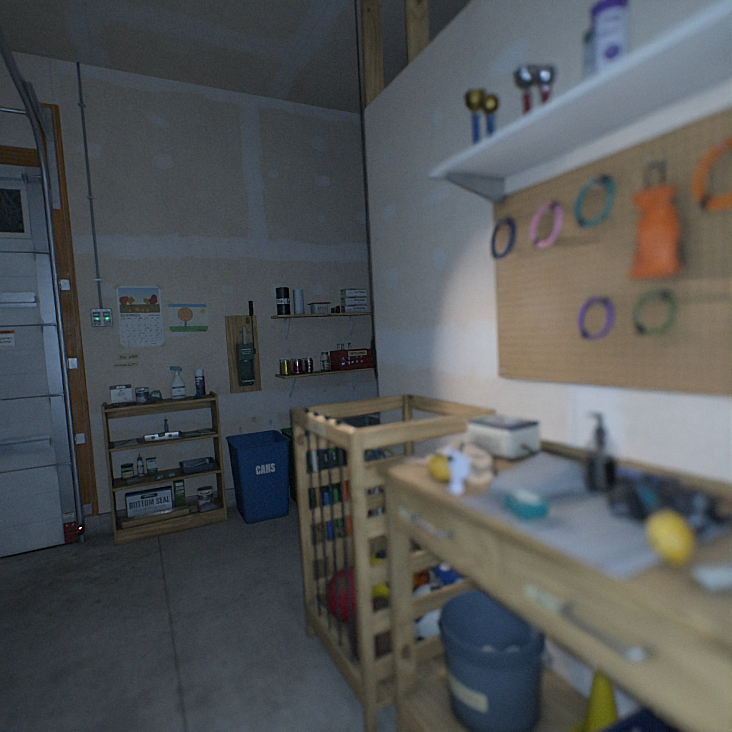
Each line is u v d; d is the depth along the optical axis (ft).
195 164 11.266
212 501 11.196
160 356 11.089
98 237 10.413
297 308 12.091
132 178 10.669
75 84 10.101
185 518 10.561
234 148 11.663
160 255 10.999
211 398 10.711
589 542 2.759
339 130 12.915
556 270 4.510
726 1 2.418
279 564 8.763
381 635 5.213
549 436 4.845
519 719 4.178
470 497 3.587
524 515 3.088
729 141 3.039
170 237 11.081
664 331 3.456
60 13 8.576
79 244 10.255
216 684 5.798
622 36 3.336
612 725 3.389
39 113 8.639
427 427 5.110
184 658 6.305
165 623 7.114
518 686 4.134
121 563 9.146
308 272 12.676
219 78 10.991
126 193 10.627
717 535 2.783
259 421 12.233
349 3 8.722
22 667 6.300
